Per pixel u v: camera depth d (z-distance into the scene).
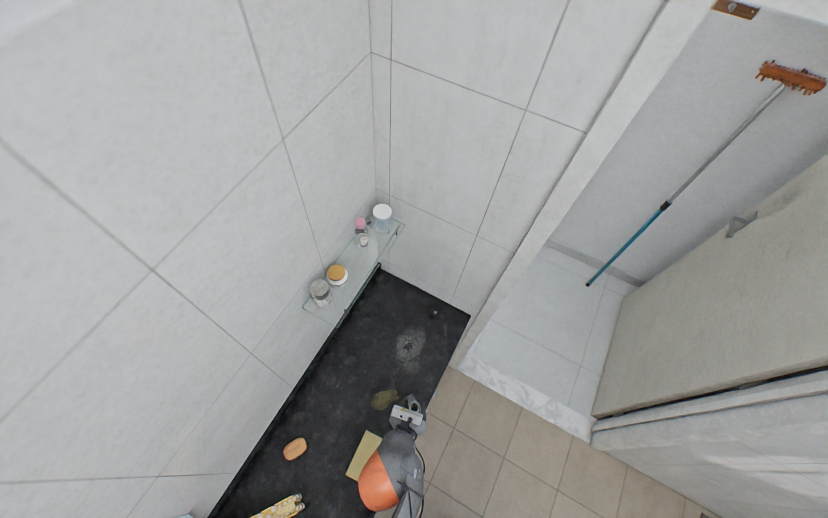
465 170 0.928
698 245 2.074
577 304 2.476
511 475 1.985
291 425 1.331
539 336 2.362
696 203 1.893
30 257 0.386
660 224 2.093
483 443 2.056
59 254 0.410
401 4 0.684
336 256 1.148
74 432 0.540
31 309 0.410
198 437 0.877
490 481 1.969
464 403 2.155
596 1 0.536
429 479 1.966
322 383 1.403
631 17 0.530
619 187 2.044
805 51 1.280
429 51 0.729
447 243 1.227
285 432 1.319
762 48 1.329
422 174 1.023
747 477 1.433
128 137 0.421
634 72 0.568
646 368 1.800
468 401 2.161
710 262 1.710
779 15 1.246
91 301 0.471
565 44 0.599
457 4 0.635
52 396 0.481
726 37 1.354
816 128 1.424
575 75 0.628
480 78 0.718
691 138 1.672
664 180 1.885
